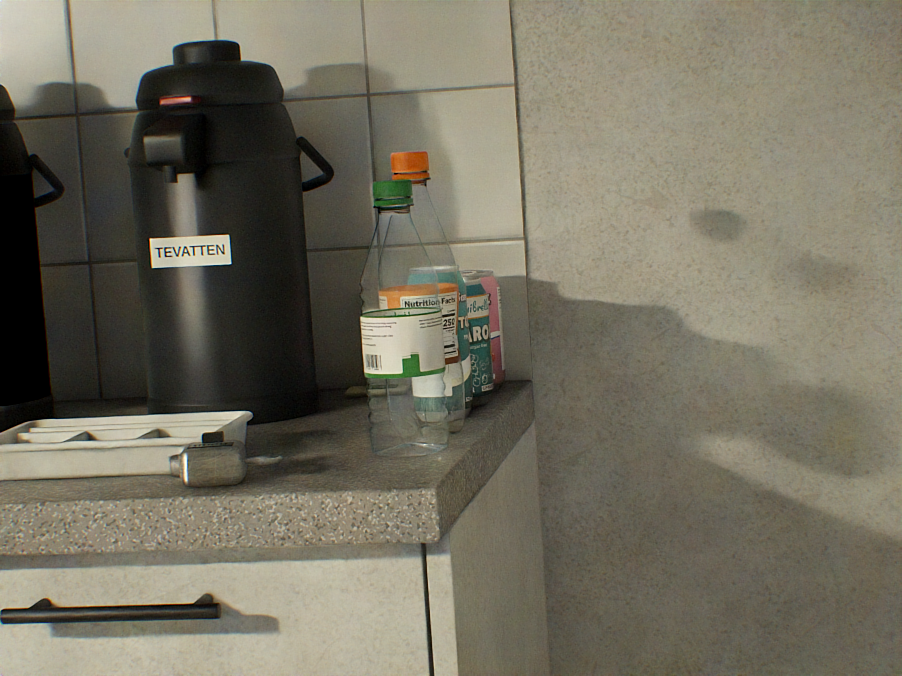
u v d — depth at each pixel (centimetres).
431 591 154.1
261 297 185.6
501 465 181.5
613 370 204.6
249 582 156.2
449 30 202.6
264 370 186.3
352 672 155.8
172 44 207.1
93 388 212.7
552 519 207.4
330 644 155.8
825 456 202.4
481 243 204.6
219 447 155.3
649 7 199.9
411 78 203.8
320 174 206.3
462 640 156.7
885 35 196.8
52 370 213.2
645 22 200.2
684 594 206.2
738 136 200.0
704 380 203.3
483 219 204.3
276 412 187.0
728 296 202.0
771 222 200.5
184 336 185.6
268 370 186.4
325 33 204.6
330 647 155.8
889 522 202.1
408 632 154.7
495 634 173.3
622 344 204.2
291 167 188.1
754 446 203.3
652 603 206.8
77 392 213.0
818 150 199.0
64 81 209.3
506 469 184.4
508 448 186.3
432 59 203.2
